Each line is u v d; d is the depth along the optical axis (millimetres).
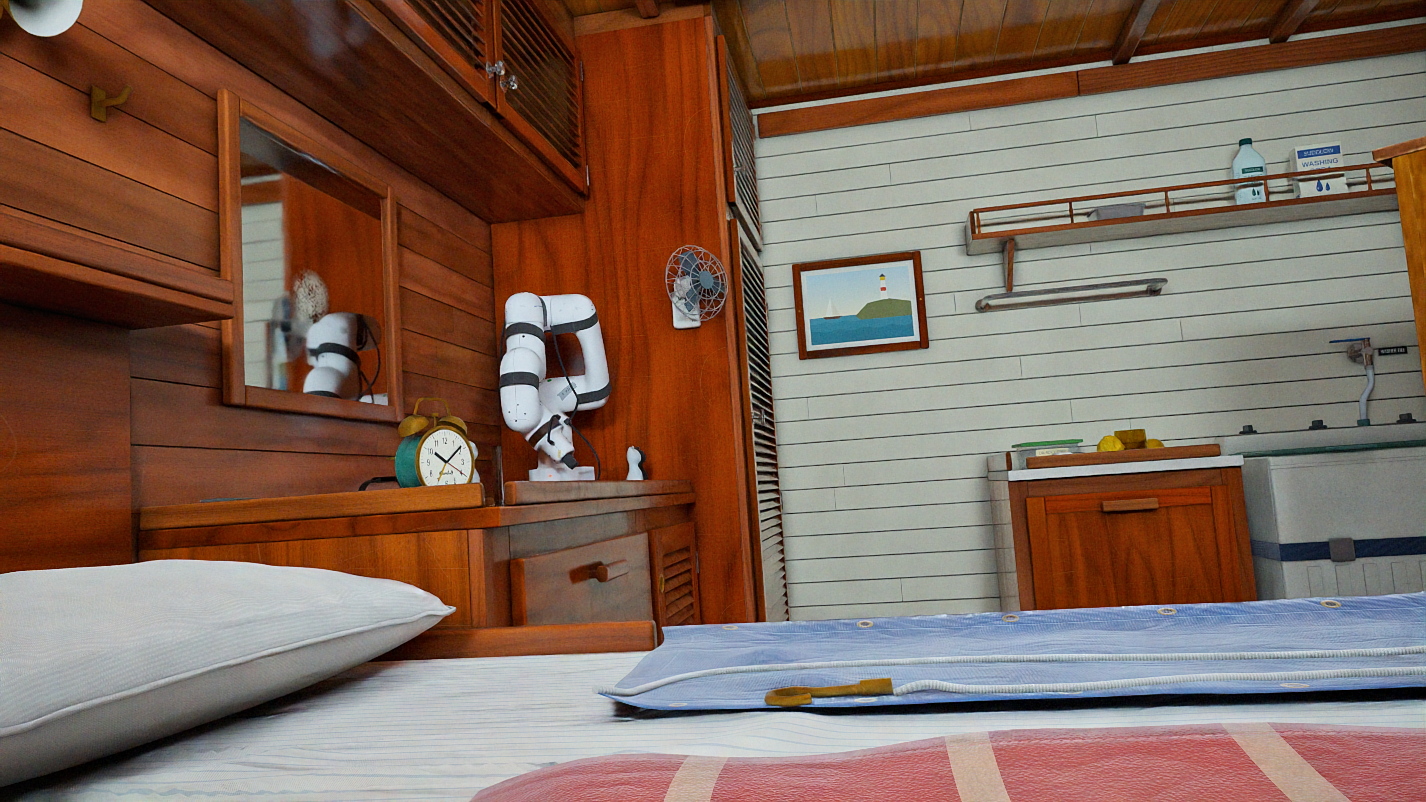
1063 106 2864
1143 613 961
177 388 1322
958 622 990
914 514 2843
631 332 2383
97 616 660
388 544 1162
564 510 1368
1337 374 2669
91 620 651
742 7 2493
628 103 2436
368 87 1631
